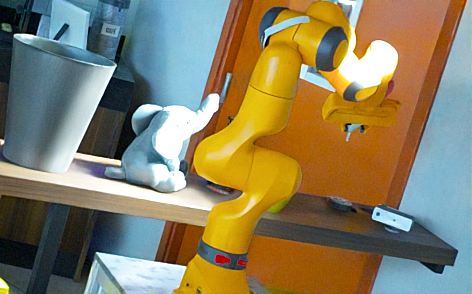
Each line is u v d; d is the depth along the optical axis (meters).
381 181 4.339
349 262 4.407
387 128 4.333
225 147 3.121
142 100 6.062
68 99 3.343
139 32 6.222
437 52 4.134
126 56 6.309
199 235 5.440
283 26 3.136
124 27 6.301
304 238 3.667
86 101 3.367
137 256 5.829
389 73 3.539
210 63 5.523
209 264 3.166
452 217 3.955
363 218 3.937
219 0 5.548
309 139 4.539
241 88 5.336
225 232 3.158
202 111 3.586
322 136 4.503
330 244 3.707
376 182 4.351
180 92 5.727
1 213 5.777
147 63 6.083
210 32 5.572
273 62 3.074
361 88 3.487
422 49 4.259
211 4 5.608
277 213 3.690
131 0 6.276
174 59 5.836
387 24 4.351
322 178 4.495
